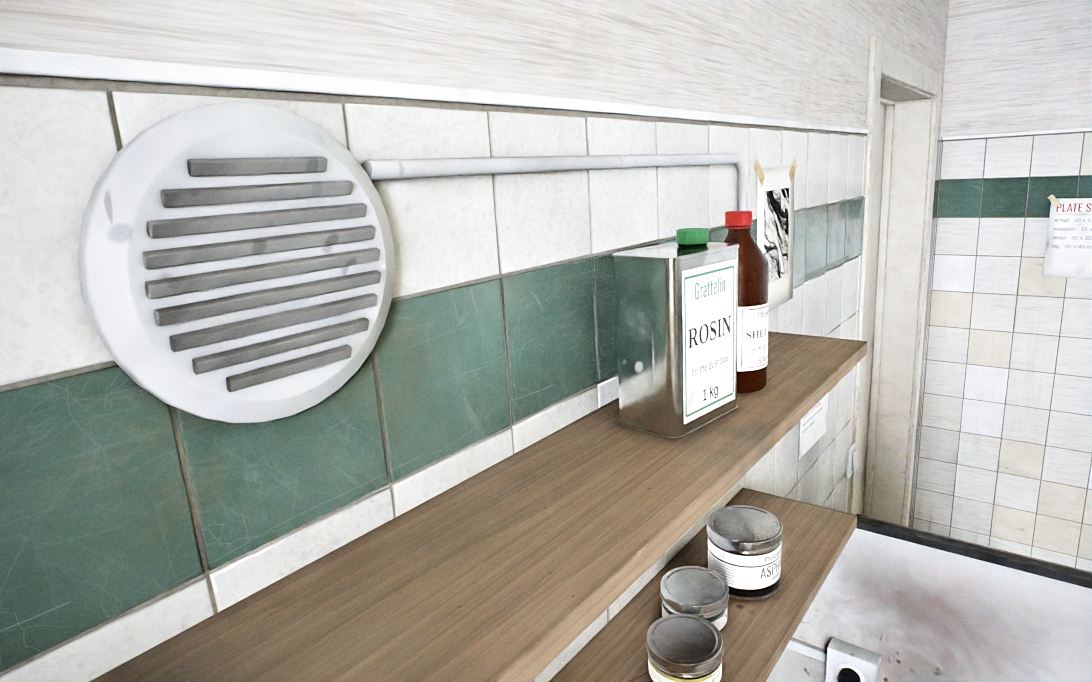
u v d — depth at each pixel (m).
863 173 1.673
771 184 1.159
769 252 1.181
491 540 0.507
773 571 0.879
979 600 1.000
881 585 1.090
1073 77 2.329
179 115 0.375
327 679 0.369
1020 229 2.520
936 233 2.701
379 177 0.491
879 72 1.676
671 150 0.865
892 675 1.112
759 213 1.127
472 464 0.621
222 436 0.427
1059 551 2.674
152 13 0.376
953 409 2.806
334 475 0.500
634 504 0.550
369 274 0.475
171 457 0.403
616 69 0.759
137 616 0.395
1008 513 2.761
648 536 0.500
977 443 2.776
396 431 0.544
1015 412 2.665
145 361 0.370
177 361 0.379
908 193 2.518
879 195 2.546
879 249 2.616
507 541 0.504
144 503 0.392
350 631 0.409
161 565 0.404
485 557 0.484
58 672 0.364
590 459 0.643
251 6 0.421
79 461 0.363
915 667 1.085
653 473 0.605
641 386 0.691
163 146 0.365
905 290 2.601
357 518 0.520
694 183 0.926
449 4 0.552
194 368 0.386
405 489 0.558
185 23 0.391
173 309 0.371
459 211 0.576
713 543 0.895
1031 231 2.500
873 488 2.851
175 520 0.408
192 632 0.415
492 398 0.634
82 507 0.366
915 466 2.921
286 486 0.468
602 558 0.475
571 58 0.691
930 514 2.958
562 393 0.725
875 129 1.698
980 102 2.515
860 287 1.762
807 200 1.332
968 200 2.605
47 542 0.354
